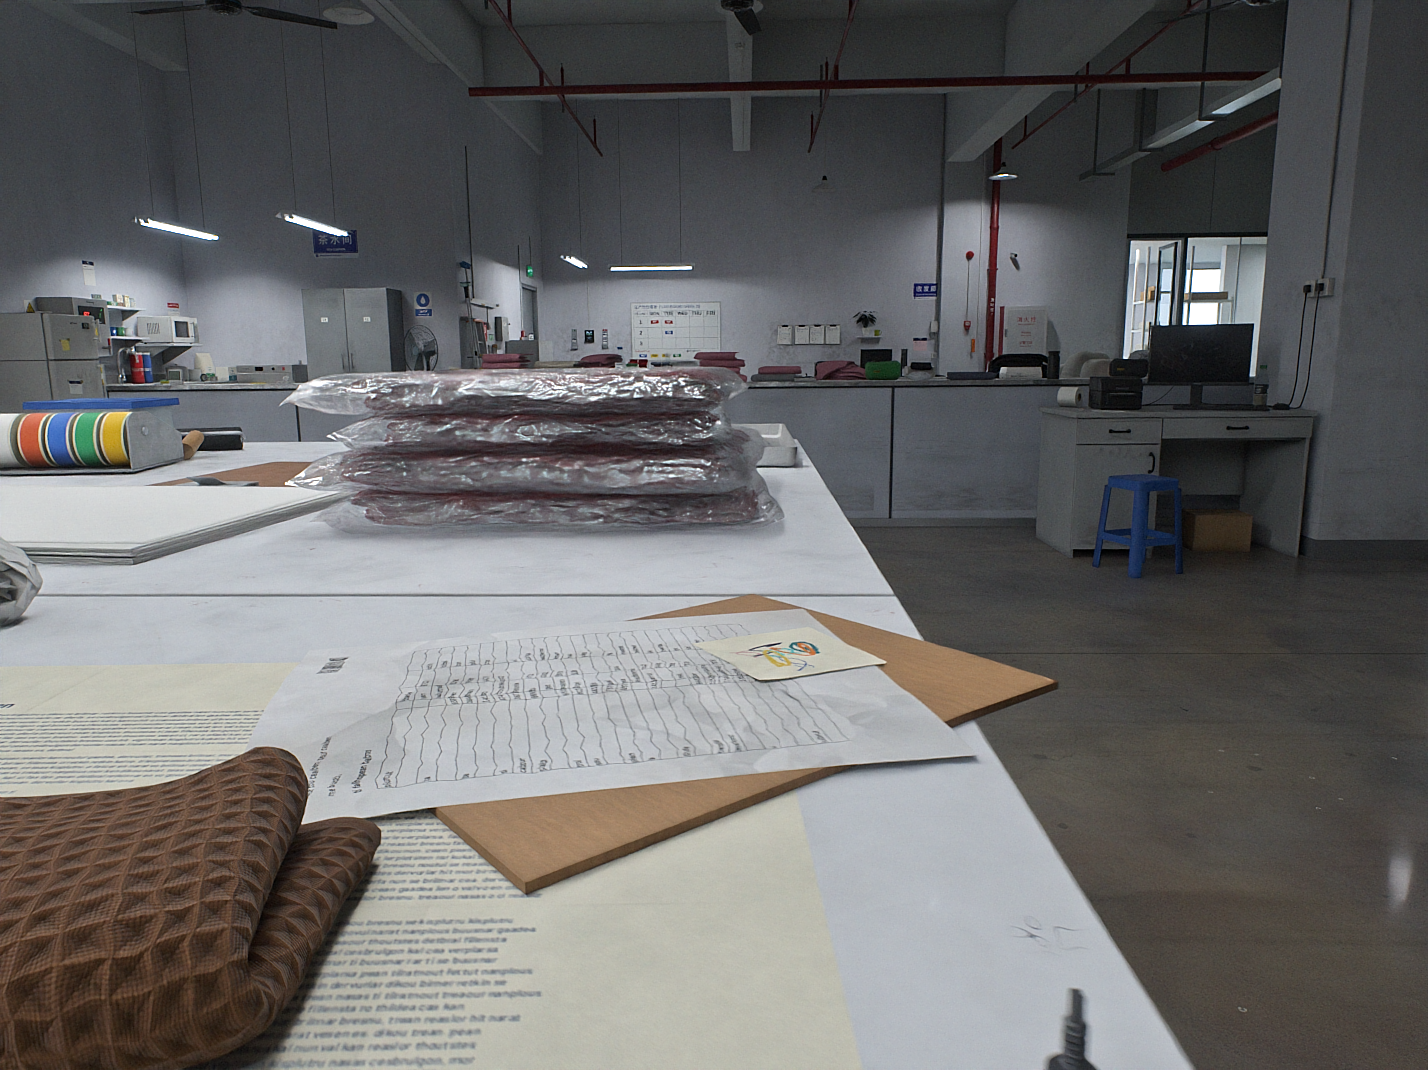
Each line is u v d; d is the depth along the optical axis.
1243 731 2.710
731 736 0.383
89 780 0.359
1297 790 2.343
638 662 0.475
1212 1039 1.496
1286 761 2.509
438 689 0.434
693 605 0.605
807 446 5.949
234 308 10.549
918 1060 0.213
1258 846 2.079
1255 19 10.814
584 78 11.193
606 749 0.371
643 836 0.304
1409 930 1.773
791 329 14.836
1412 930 1.773
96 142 9.081
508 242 12.702
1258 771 2.451
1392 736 2.665
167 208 10.195
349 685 0.445
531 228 14.075
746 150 14.401
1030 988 0.237
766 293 14.776
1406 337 4.737
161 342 9.651
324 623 0.572
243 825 0.248
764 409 5.918
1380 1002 1.578
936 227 14.510
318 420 6.491
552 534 0.854
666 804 0.326
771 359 14.949
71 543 0.761
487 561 0.743
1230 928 1.784
